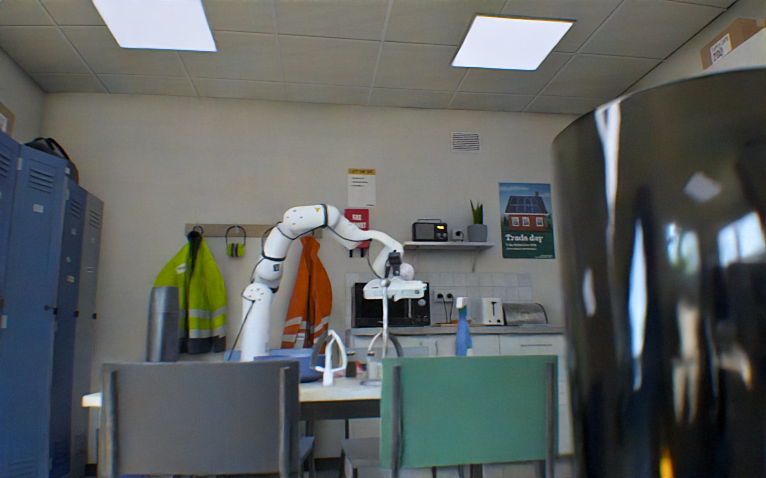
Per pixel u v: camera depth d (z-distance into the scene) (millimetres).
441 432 1175
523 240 4241
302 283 3753
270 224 3982
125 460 1111
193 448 1124
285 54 3495
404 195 4172
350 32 3255
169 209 3899
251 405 1137
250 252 3924
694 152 317
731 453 284
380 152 4208
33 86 3730
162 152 3966
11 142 2541
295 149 4114
